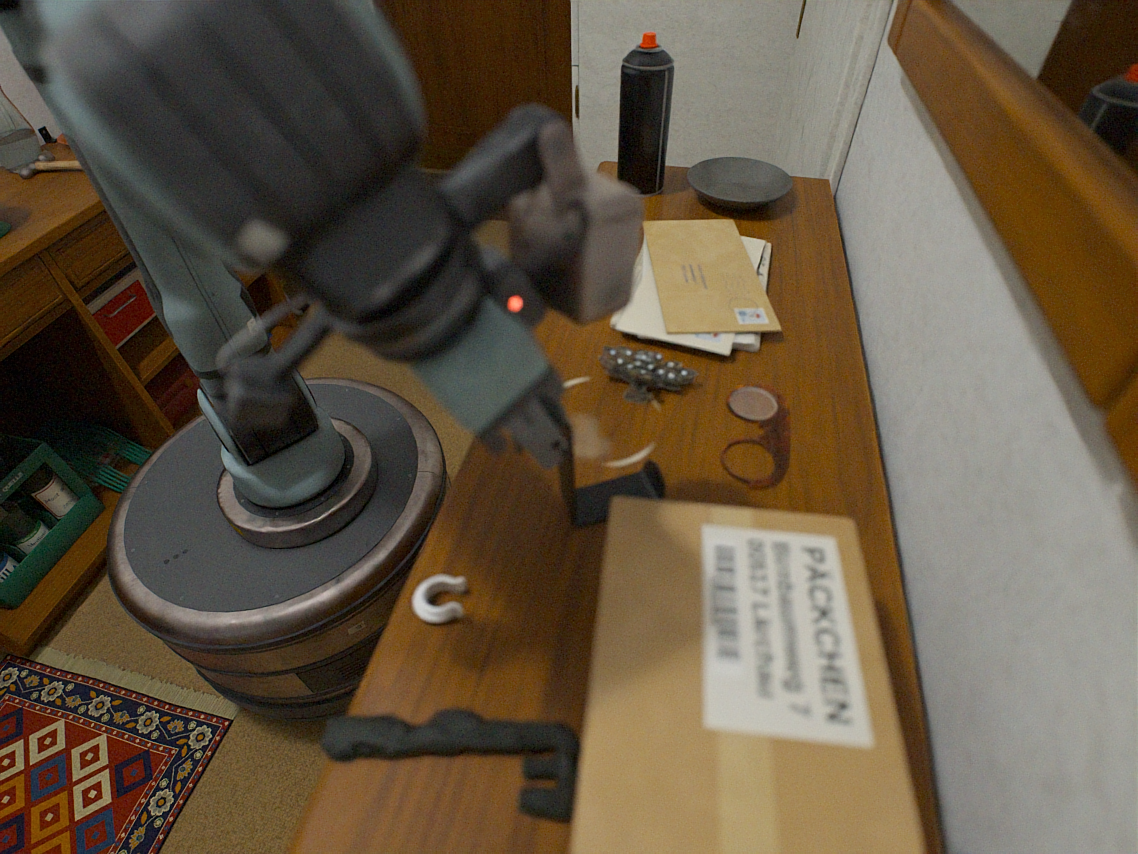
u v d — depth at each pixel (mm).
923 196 502
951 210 440
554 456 351
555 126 238
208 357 748
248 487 907
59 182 1314
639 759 251
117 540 969
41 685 1229
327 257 206
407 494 1024
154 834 1041
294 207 170
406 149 187
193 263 672
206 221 157
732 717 262
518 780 317
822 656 280
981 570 329
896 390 502
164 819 1058
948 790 324
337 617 905
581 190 264
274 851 1028
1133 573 221
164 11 141
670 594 304
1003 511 316
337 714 1115
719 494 447
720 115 1616
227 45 144
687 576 311
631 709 266
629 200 264
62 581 1331
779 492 447
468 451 488
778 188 764
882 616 376
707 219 742
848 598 300
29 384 1525
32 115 1467
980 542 334
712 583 308
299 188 167
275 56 148
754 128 1620
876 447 476
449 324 242
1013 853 260
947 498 382
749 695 269
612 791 243
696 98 1599
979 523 339
